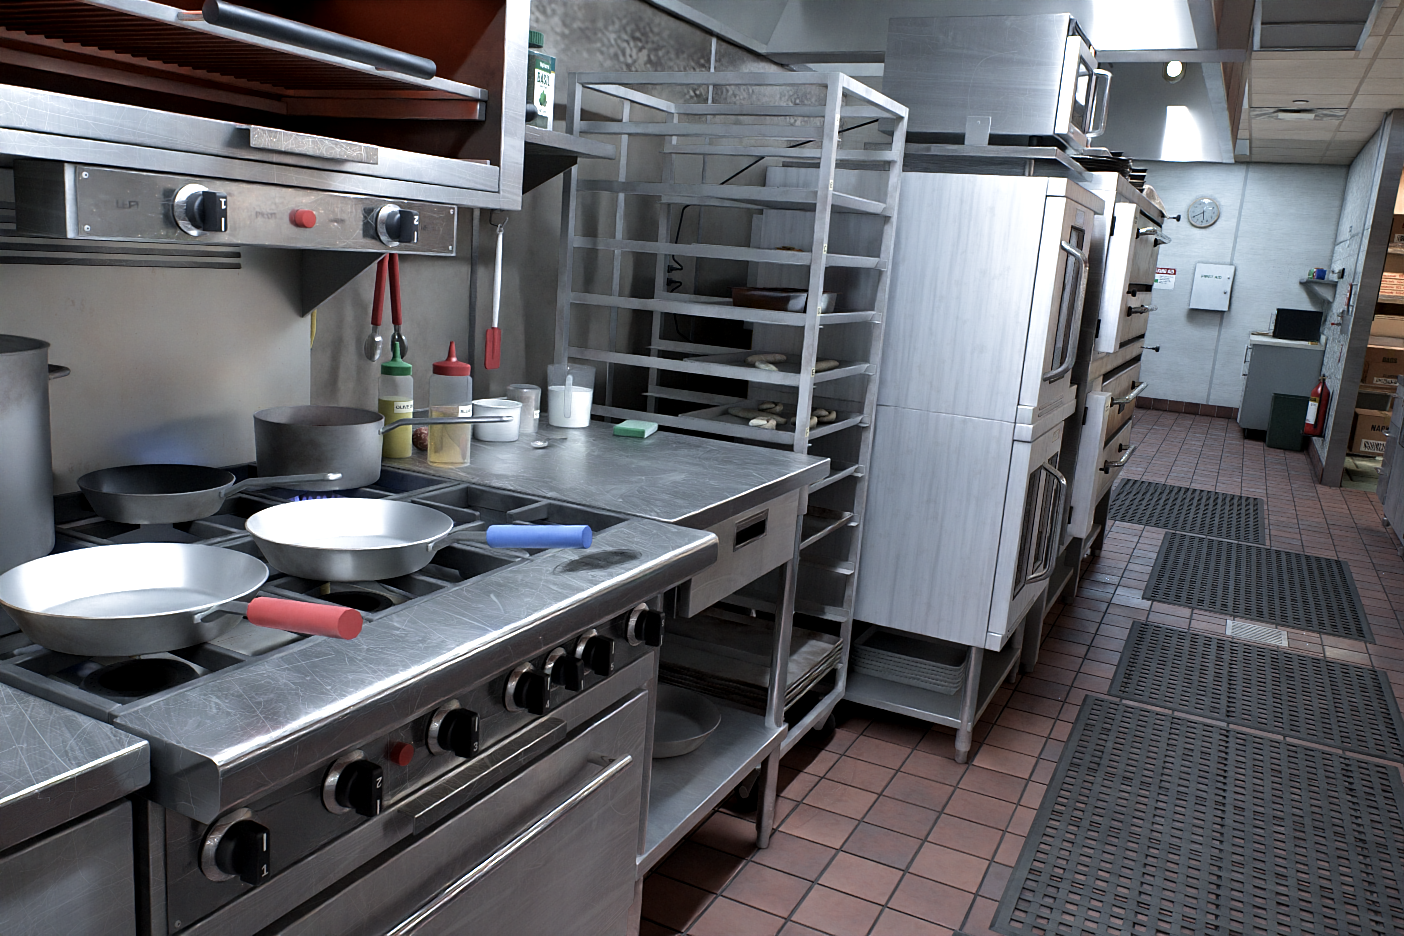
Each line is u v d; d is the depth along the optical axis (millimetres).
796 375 2462
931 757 3039
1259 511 6772
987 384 2805
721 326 3780
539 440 2297
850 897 2341
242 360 1852
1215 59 3226
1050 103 2724
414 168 1501
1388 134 7465
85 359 1600
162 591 1208
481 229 2537
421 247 1541
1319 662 4062
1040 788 2905
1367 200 7715
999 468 2822
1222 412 11545
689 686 2722
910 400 2902
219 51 1428
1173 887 2468
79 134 1075
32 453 1249
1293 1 4746
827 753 3014
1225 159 5687
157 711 933
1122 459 4372
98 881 864
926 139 3040
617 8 2898
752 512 2053
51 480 1309
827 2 3567
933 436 2888
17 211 1116
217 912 998
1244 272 11269
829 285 2956
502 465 2021
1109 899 2400
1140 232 4019
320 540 1446
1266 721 3479
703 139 3446
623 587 1411
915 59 2856
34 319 1524
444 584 1319
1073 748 3155
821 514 2969
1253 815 2836
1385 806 2946
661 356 3422
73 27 1326
